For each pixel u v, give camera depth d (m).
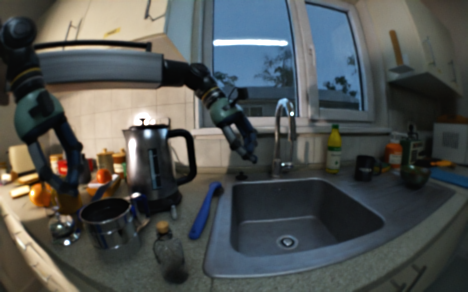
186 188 0.524
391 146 0.563
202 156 0.700
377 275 0.115
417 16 0.292
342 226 0.388
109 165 0.600
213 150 0.696
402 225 0.186
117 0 0.343
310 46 0.677
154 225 0.297
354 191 0.415
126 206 0.247
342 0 0.675
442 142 0.441
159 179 0.359
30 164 0.428
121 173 0.578
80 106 0.689
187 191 0.498
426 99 0.621
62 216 0.183
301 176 0.603
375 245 0.172
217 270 0.186
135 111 0.686
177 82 0.332
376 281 0.110
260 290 0.150
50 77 0.144
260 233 0.501
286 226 0.527
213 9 0.745
